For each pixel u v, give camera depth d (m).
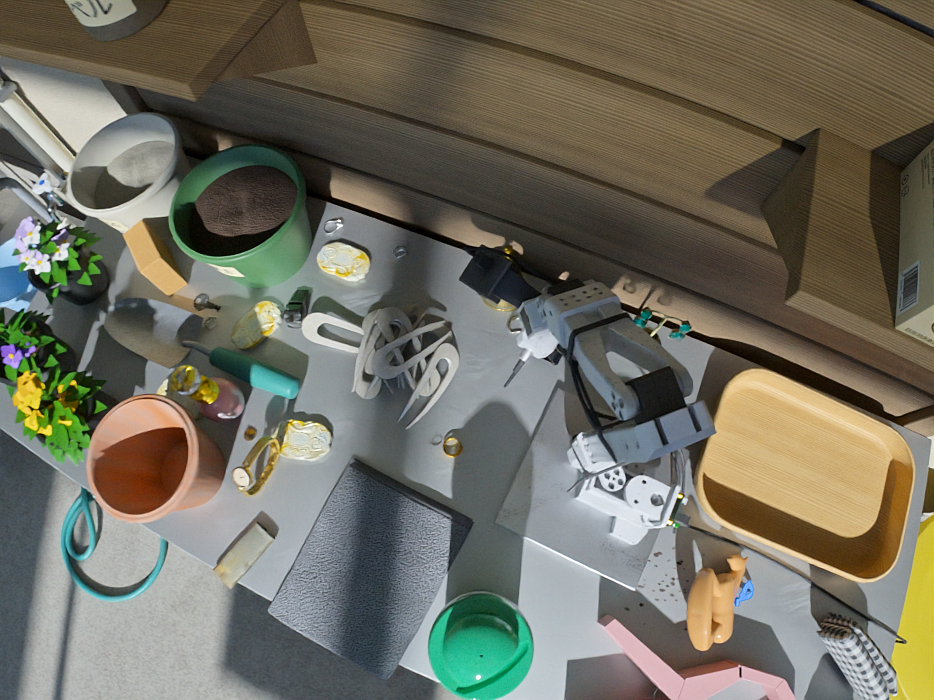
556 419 0.579
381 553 0.531
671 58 0.326
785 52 0.284
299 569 0.529
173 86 0.338
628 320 0.390
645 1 0.296
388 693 1.174
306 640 1.214
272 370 0.580
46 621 1.203
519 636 0.401
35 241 0.527
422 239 0.665
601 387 0.355
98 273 0.596
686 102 0.362
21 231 0.522
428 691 1.176
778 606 0.515
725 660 0.495
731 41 0.295
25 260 0.535
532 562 0.537
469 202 0.588
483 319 0.628
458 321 0.628
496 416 0.589
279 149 0.589
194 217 0.591
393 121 0.508
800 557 0.502
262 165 0.613
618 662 0.502
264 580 0.530
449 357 0.599
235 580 0.521
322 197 0.716
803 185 0.318
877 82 0.269
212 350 0.591
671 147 0.398
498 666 0.375
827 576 0.524
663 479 0.556
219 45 0.344
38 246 0.583
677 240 0.498
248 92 0.550
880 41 0.246
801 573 0.526
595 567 0.526
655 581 0.529
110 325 0.617
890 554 0.505
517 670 0.392
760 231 0.436
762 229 0.433
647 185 0.448
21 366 0.517
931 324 0.249
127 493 0.490
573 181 0.485
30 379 0.465
